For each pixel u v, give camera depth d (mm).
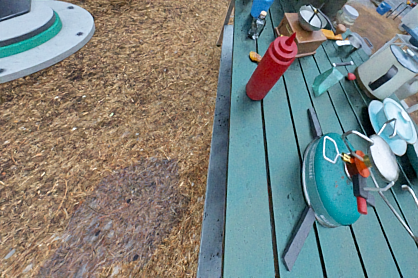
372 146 208
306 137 314
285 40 264
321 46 575
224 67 760
